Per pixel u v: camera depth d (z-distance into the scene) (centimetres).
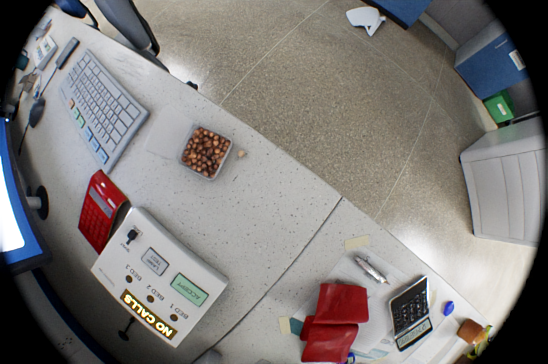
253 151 31.4
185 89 32.2
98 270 22.9
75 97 31.1
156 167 31.1
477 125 109.3
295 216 30.7
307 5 114.9
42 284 25.5
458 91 111.3
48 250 17.5
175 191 30.8
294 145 106.5
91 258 29.6
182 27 113.0
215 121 31.7
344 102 108.6
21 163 31.0
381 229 30.5
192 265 27.3
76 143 31.5
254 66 110.1
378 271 29.0
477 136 108.5
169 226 30.4
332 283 29.8
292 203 30.8
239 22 113.0
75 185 30.7
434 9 96.1
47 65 33.8
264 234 30.4
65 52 32.3
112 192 29.3
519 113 86.2
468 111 110.1
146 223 27.8
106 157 29.6
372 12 109.3
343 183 105.1
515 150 52.5
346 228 30.5
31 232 15.9
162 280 25.4
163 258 26.6
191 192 30.8
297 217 30.6
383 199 104.5
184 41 111.9
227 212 30.7
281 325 29.1
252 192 30.9
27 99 32.9
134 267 24.9
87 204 28.9
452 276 99.9
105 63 33.0
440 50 114.4
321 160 106.0
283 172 31.1
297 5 114.8
